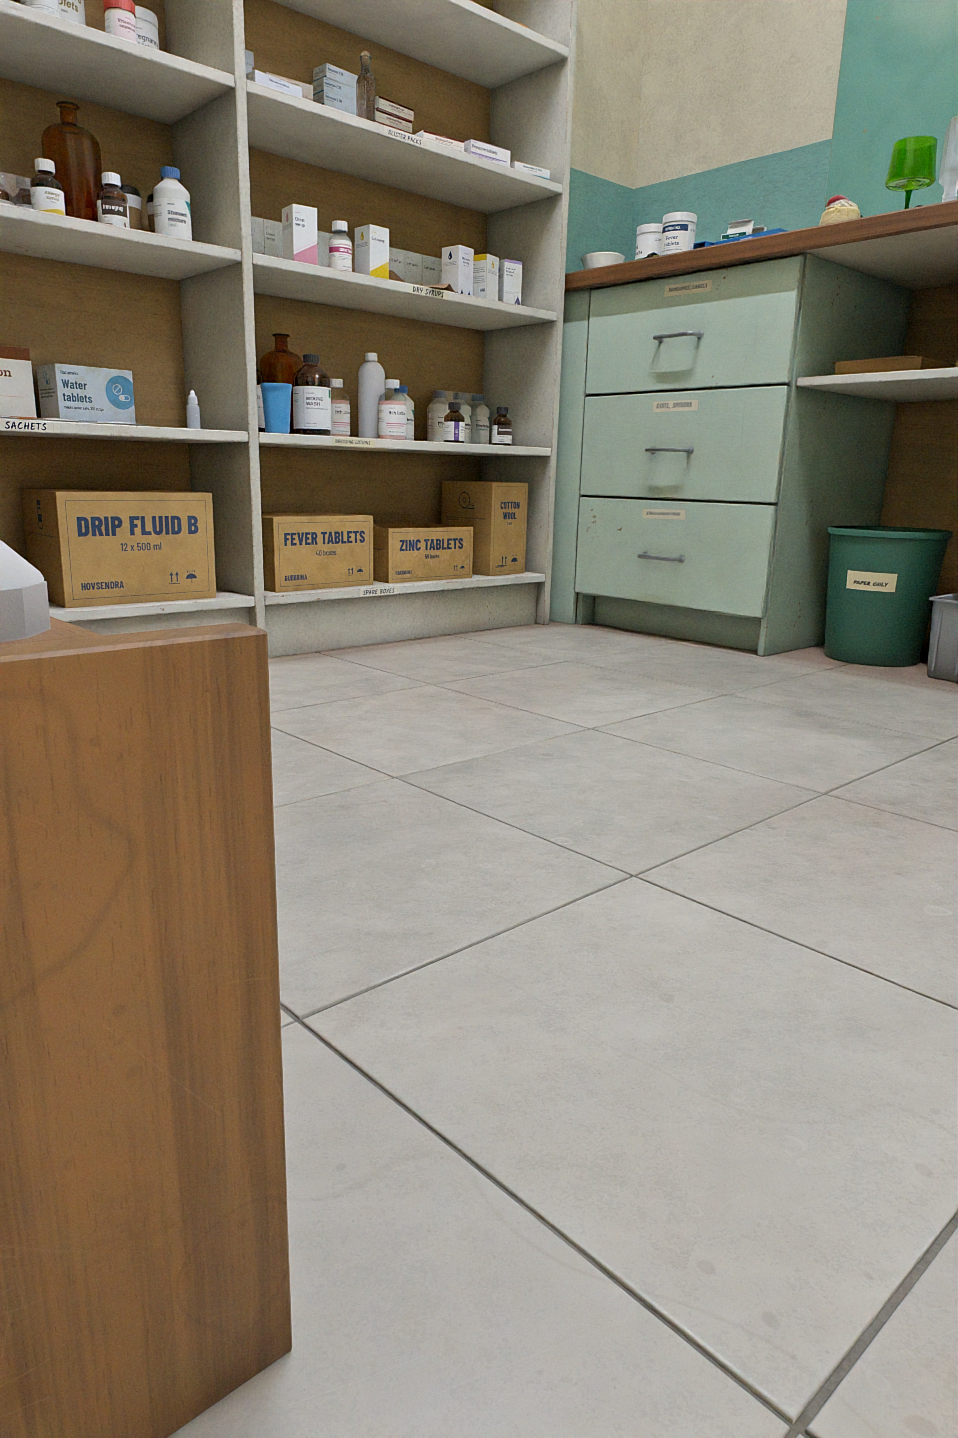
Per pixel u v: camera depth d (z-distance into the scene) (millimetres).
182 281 1929
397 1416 399
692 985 744
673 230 2202
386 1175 535
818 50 2345
